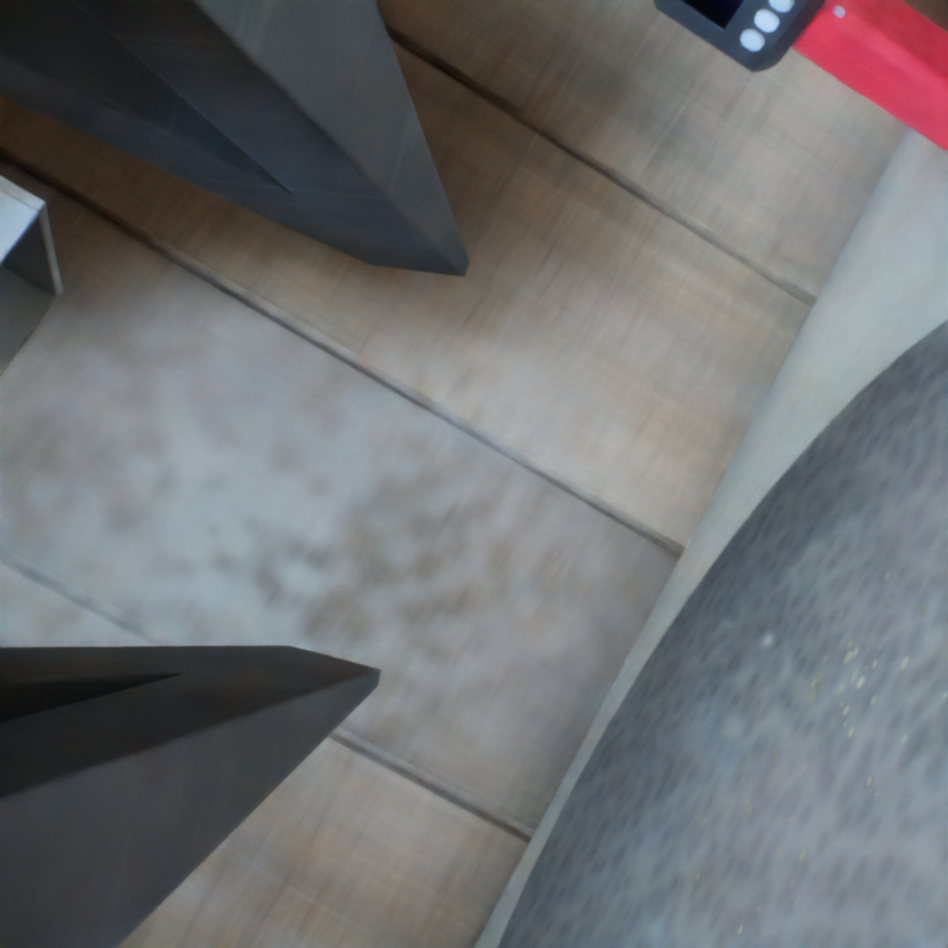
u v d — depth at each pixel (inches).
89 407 24.64
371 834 24.84
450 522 26.18
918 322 22.40
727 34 25.22
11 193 14.43
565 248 27.75
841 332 25.98
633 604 26.96
